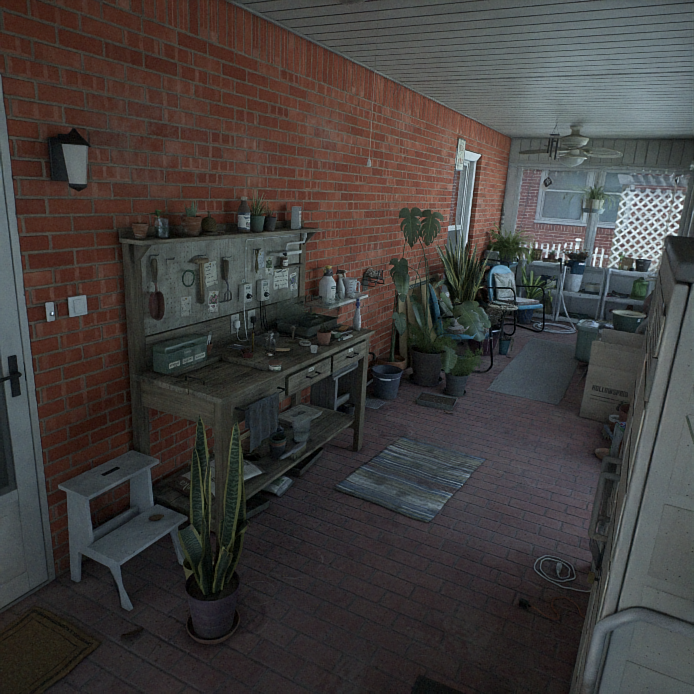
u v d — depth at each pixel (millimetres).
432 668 2181
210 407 2531
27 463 2319
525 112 6039
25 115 2057
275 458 3269
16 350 2190
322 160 3926
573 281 8353
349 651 2237
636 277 8268
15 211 2087
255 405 2605
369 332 3689
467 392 5253
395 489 3460
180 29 2617
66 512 2531
